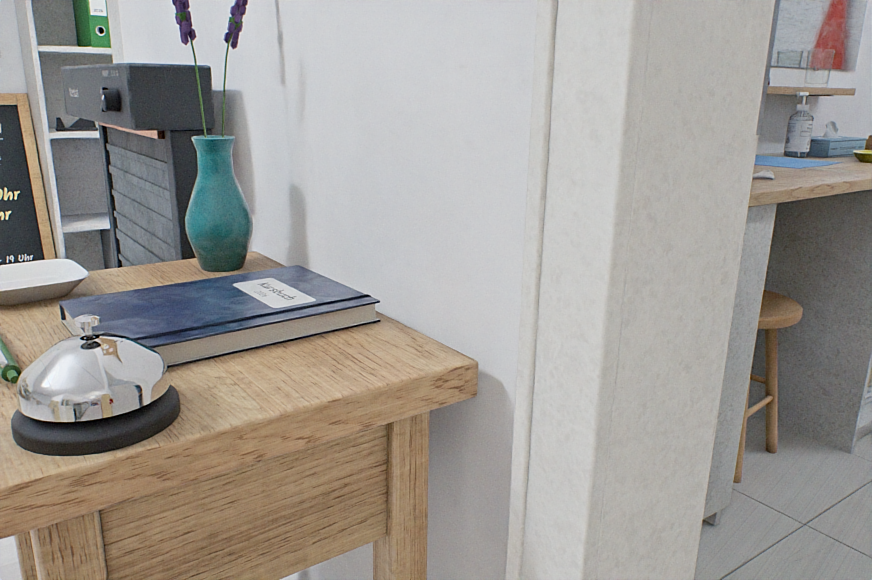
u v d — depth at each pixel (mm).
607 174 373
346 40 598
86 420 360
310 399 422
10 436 372
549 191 409
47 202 2818
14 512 331
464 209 501
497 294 486
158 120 763
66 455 353
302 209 720
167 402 390
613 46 357
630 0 345
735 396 1526
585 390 410
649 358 423
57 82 2854
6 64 2760
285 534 465
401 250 578
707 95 394
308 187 700
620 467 433
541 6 387
